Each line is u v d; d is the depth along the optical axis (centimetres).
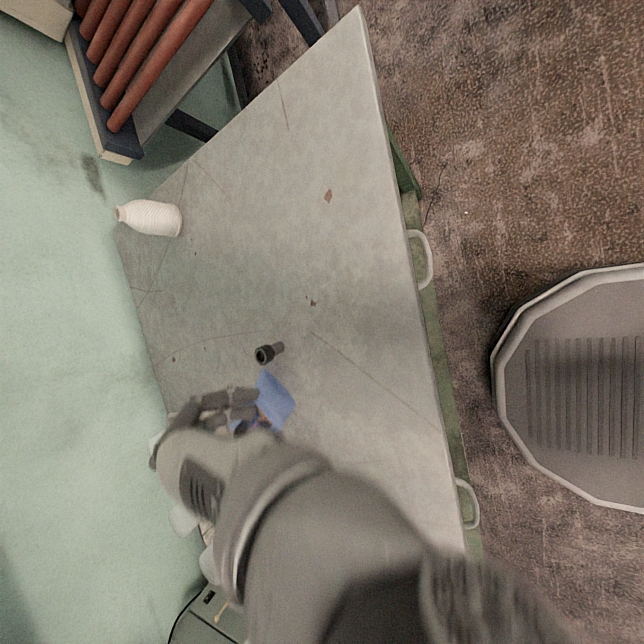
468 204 94.7
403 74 96.9
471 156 91.6
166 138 89.4
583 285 65.2
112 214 71.3
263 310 48.4
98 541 58.6
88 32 59.5
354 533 7.5
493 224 92.2
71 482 56.3
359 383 41.3
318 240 40.1
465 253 98.1
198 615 65.3
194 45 54.0
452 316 104.5
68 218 62.9
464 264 99.0
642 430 64.8
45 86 63.0
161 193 56.5
